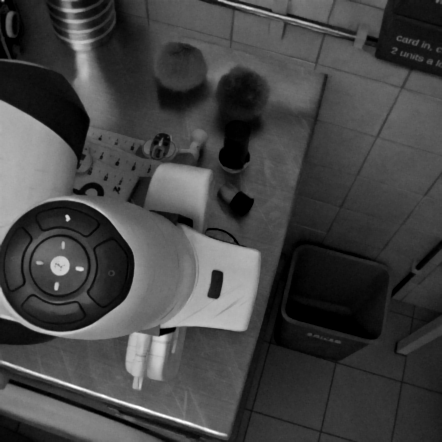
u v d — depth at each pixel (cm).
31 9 94.8
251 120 87.7
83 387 70.1
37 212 30.5
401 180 122.5
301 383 167.3
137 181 79.9
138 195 79.0
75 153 39.5
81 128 39.4
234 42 100.8
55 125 37.0
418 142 109.8
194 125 86.7
